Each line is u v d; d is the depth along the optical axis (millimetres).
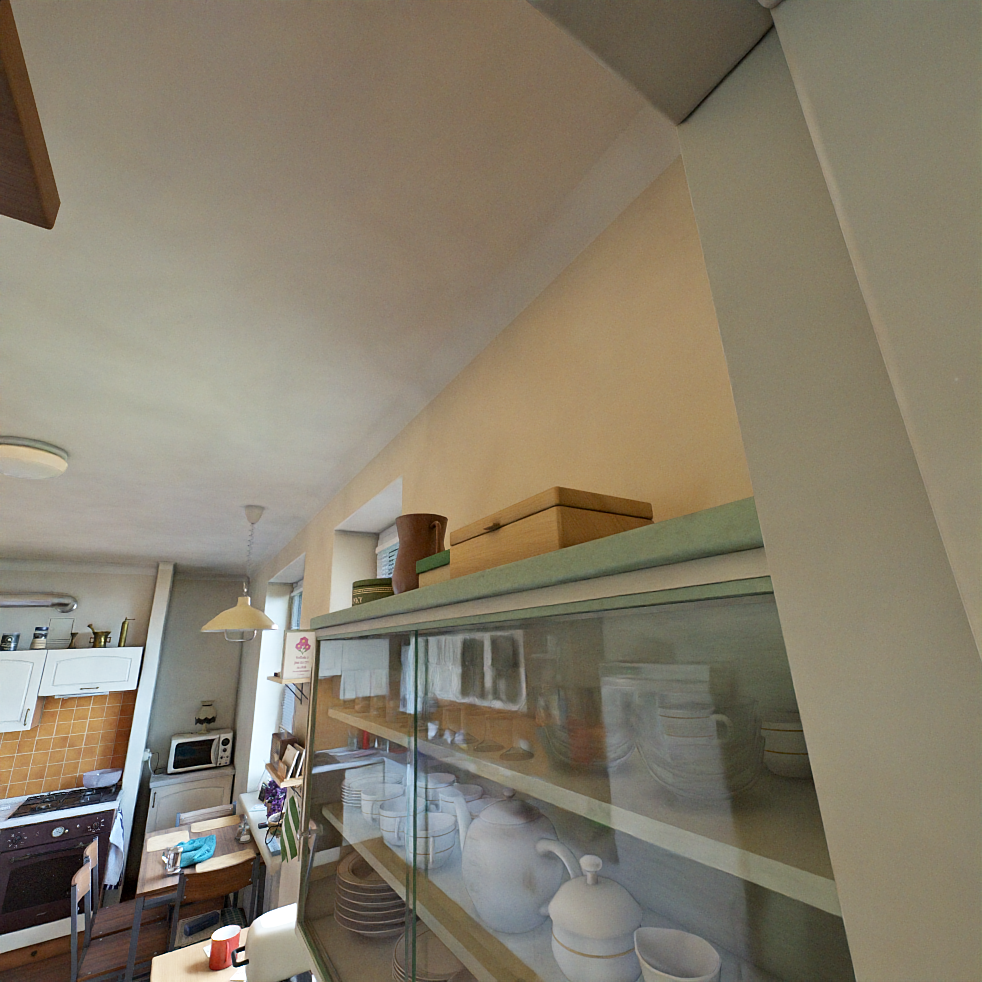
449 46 682
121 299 1137
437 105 756
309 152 819
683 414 708
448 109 762
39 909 3122
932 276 63
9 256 1004
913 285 65
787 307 88
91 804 3413
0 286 1083
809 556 80
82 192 873
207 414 1700
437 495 1402
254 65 695
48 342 1279
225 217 935
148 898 2349
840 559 76
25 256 1005
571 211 946
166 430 1807
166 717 4553
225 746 4422
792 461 84
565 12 93
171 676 4657
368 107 755
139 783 4149
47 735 3754
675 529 328
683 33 97
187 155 816
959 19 64
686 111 112
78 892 2445
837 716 73
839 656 74
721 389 660
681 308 736
